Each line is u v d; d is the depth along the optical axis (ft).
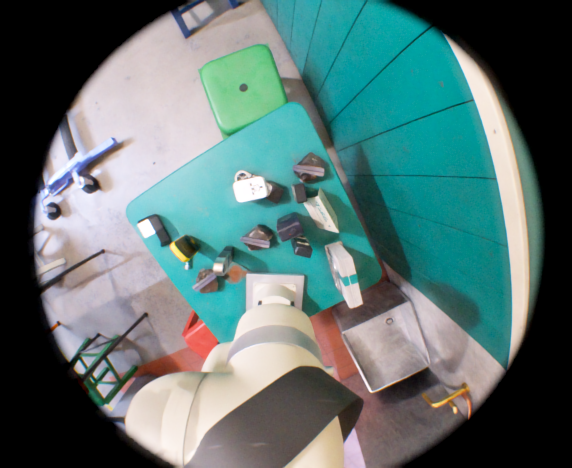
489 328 1.855
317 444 0.288
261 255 2.183
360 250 2.215
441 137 1.477
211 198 2.016
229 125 2.648
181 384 0.362
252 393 0.358
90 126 3.804
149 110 3.823
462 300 2.191
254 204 2.048
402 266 3.634
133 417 0.301
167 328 5.062
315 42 2.519
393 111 1.869
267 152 1.933
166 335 5.115
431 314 3.339
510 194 1.093
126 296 4.801
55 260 4.492
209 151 1.908
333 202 2.076
